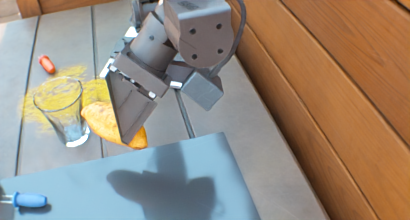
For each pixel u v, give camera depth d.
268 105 0.846
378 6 0.406
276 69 0.757
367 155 0.491
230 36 0.352
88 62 0.725
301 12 0.598
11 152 0.551
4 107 0.629
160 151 0.552
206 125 0.594
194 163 0.535
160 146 0.559
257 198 0.492
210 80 0.429
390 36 0.397
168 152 0.551
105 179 0.514
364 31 0.444
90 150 0.556
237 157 0.545
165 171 0.525
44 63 0.694
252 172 0.524
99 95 0.659
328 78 0.558
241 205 0.482
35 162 0.537
